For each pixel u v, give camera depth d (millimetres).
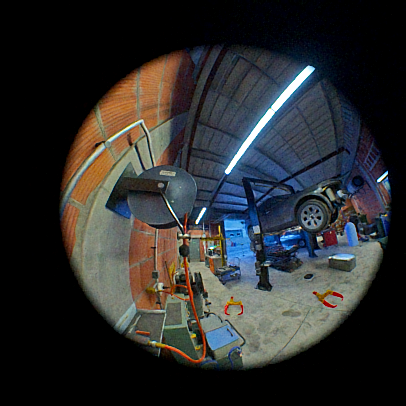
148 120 242
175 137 861
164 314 180
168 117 437
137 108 119
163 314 178
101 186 115
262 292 1453
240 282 2244
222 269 2642
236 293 1627
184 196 363
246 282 2179
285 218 2037
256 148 2905
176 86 221
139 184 254
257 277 2387
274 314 662
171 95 264
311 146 2147
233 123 1946
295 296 890
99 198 109
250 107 1401
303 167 3571
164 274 866
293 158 3118
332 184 911
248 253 7405
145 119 215
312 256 2318
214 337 206
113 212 184
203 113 1562
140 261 379
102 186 118
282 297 1033
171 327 135
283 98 416
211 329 290
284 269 2231
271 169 4213
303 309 488
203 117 1689
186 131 1141
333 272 828
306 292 834
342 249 1361
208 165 3787
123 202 245
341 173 2811
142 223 483
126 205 270
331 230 2196
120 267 169
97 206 102
